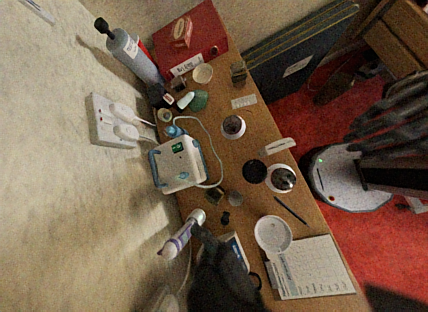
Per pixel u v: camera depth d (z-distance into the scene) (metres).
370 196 0.729
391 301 0.057
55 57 0.232
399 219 0.869
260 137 0.350
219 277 0.115
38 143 0.169
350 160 0.776
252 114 0.365
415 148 0.131
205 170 0.355
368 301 0.063
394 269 0.843
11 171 0.141
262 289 0.302
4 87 0.160
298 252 0.290
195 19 0.411
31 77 0.189
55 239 0.152
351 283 0.260
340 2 0.574
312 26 0.592
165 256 0.207
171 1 0.411
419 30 0.576
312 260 0.281
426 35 0.564
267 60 0.632
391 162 0.589
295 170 0.317
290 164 0.322
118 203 0.237
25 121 0.166
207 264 0.136
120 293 0.189
